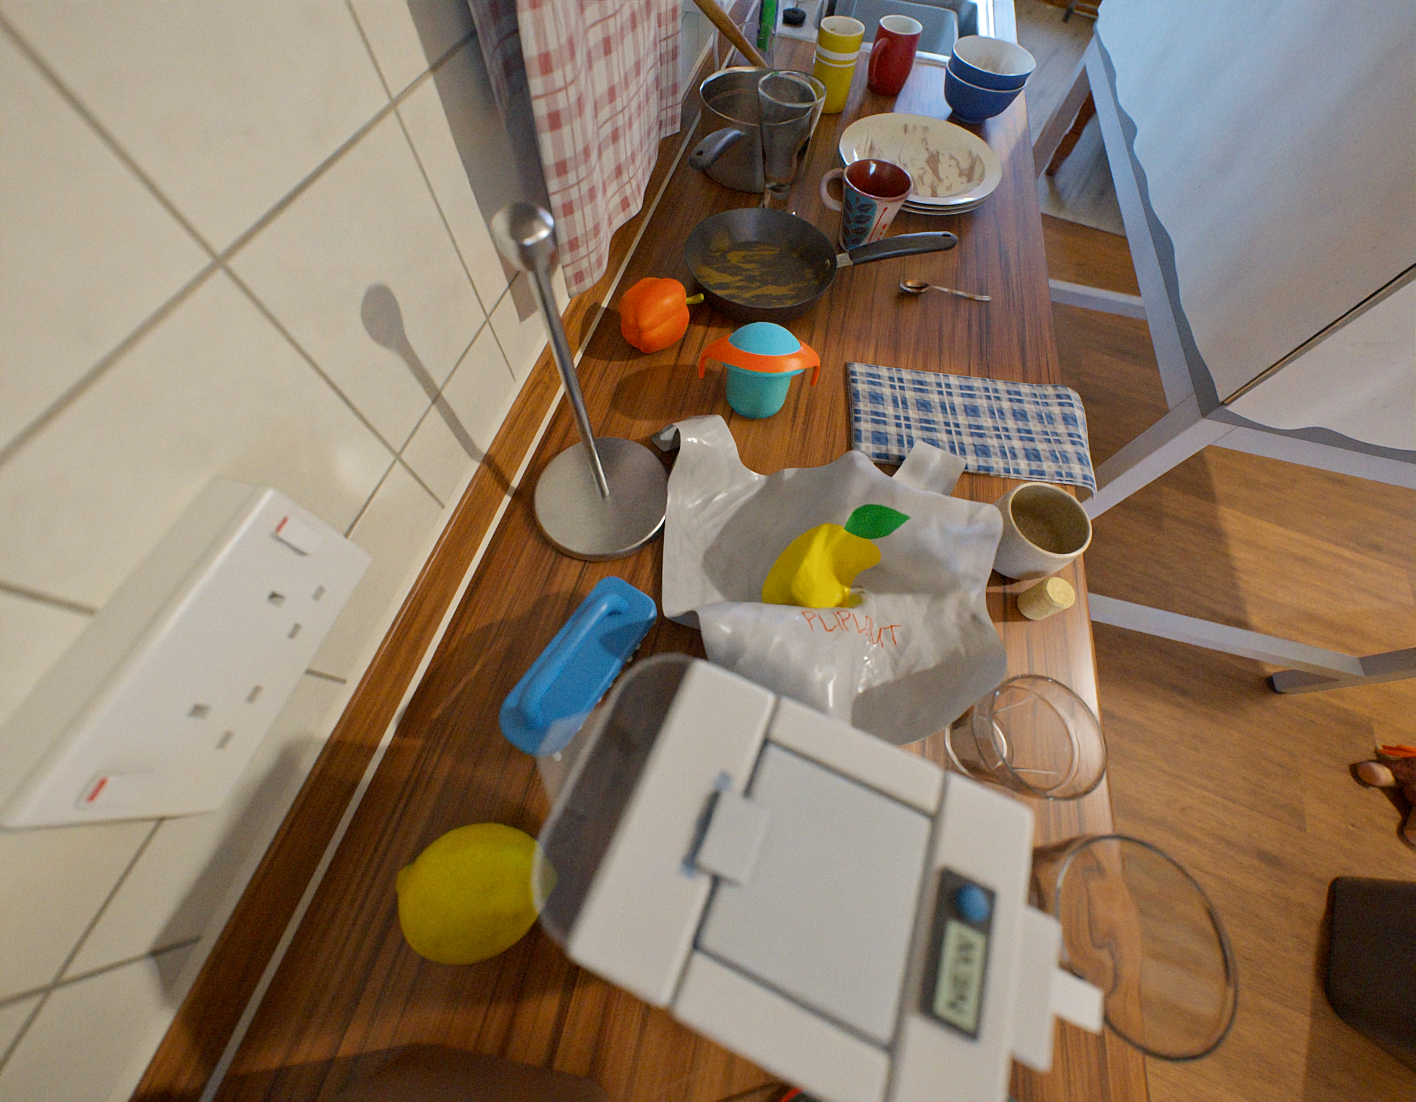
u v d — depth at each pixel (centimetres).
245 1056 31.2
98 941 23.4
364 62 26.5
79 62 16.7
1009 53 88.6
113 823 22.9
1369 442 62.4
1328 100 58.7
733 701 19.1
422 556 40.3
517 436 49.6
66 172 17.0
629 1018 33.0
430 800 38.0
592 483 50.0
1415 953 99.3
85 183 17.5
